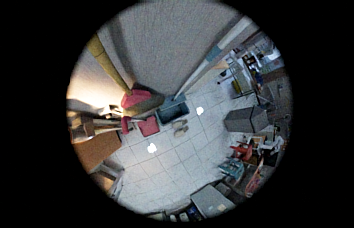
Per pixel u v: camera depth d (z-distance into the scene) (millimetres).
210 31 161
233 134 1522
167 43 174
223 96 1589
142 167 861
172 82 494
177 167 1021
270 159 832
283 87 1206
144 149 933
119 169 726
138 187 740
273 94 1701
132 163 826
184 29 140
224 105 1550
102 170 519
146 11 64
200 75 571
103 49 62
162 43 167
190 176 1048
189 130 1195
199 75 563
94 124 305
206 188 983
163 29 123
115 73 123
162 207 721
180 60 287
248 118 921
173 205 796
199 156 1169
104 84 186
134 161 844
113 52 113
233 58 874
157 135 1031
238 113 1232
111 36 75
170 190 885
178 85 607
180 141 1119
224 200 565
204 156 1197
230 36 126
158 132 1044
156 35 133
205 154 1210
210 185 1019
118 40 94
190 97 1302
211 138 1302
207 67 458
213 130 1343
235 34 114
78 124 169
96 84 158
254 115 851
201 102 1356
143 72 260
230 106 1621
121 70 186
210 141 1285
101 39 65
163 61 252
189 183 1012
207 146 1249
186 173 1040
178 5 68
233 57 873
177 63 302
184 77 492
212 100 1452
